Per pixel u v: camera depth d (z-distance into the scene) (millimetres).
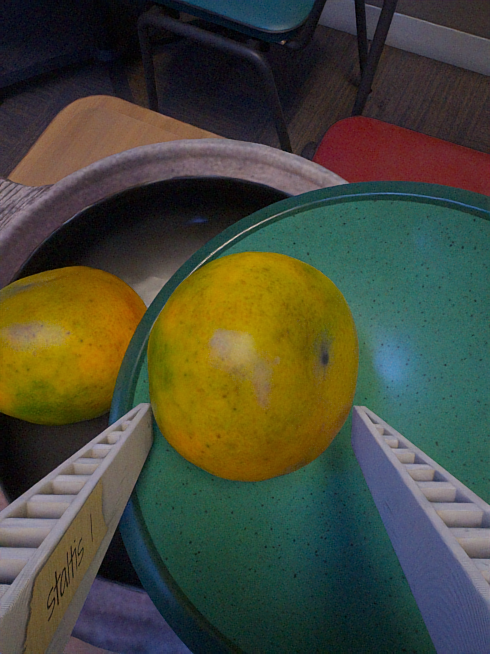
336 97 1329
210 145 234
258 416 121
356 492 171
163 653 160
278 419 123
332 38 1410
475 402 167
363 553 154
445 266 176
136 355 177
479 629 67
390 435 129
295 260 147
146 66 1015
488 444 158
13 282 201
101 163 234
